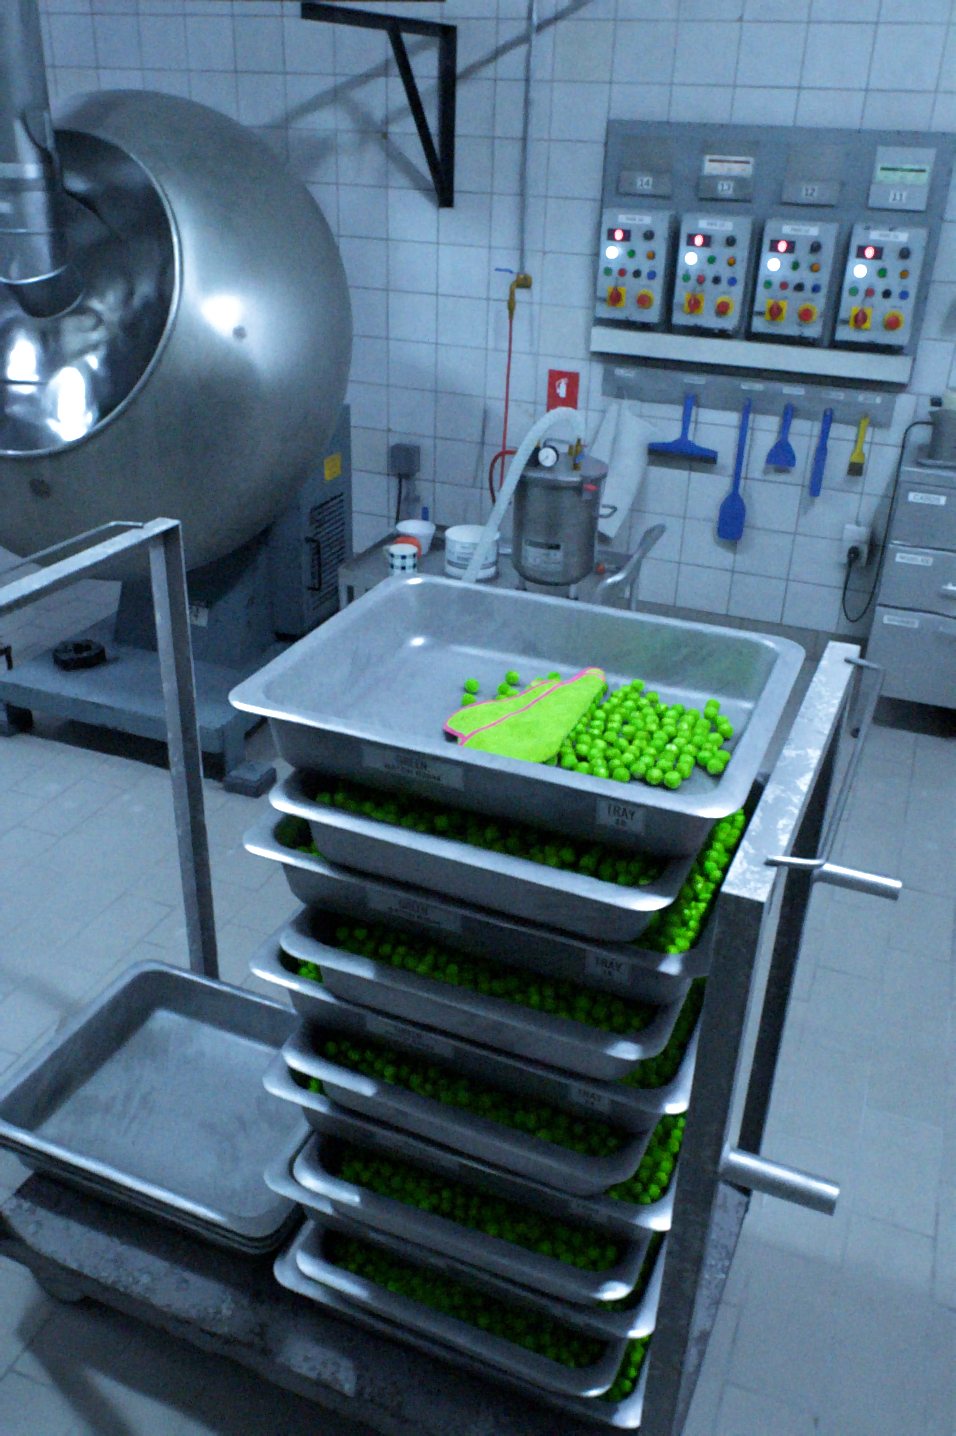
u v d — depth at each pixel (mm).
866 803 3511
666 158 3854
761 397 4086
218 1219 1767
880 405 3956
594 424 4349
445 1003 1294
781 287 3779
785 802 1202
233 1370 1899
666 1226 1377
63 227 2837
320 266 2973
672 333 4069
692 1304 1301
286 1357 1709
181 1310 1770
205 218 2808
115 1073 2141
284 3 4125
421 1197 1557
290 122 4293
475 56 3968
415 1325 1632
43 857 3140
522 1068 1341
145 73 4417
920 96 3555
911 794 3565
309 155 4318
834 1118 2412
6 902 2964
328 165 4308
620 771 1328
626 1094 1304
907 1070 2539
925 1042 2617
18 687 3573
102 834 3245
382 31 4044
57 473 2891
